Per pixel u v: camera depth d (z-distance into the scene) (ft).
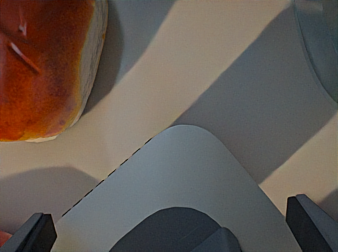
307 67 0.484
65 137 0.504
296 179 0.491
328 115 0.485
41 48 0.340
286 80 0.486
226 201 0.214
